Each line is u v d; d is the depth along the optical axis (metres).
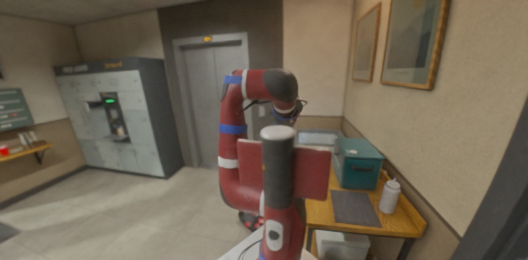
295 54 2.079
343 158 0.954
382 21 1.152
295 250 0.481
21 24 2.009
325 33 1.942
